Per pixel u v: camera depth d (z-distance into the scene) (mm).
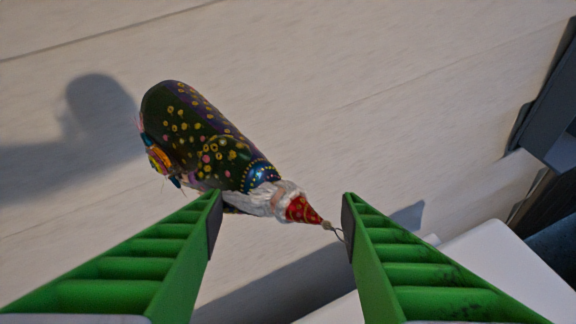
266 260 584
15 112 267
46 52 253
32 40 230
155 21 269
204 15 282
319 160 466
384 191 610
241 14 293
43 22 227
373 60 380
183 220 140
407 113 484
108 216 379
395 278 107
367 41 362
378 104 450
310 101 377
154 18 252
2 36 222
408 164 592
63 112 281
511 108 587
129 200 378
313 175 479
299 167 458
